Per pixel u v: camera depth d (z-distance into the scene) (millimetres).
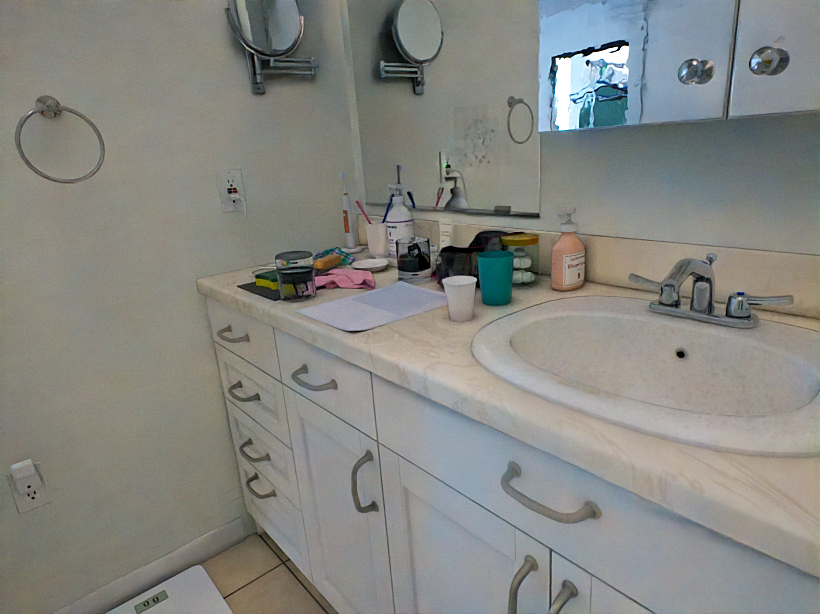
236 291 1268
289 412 1199
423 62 1361
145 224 1337
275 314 1087
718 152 902
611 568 592
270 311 1105
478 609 816
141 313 1370
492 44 1188
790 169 832
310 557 1327
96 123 1230
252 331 1249
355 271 1311
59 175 1203
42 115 1159
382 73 1491
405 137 1483
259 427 1380
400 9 1377
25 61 1128
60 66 1168
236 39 1397
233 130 1435
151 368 1411
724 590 495
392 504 939
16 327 1203
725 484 473
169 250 1385
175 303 1420
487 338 812
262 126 1485
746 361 740
